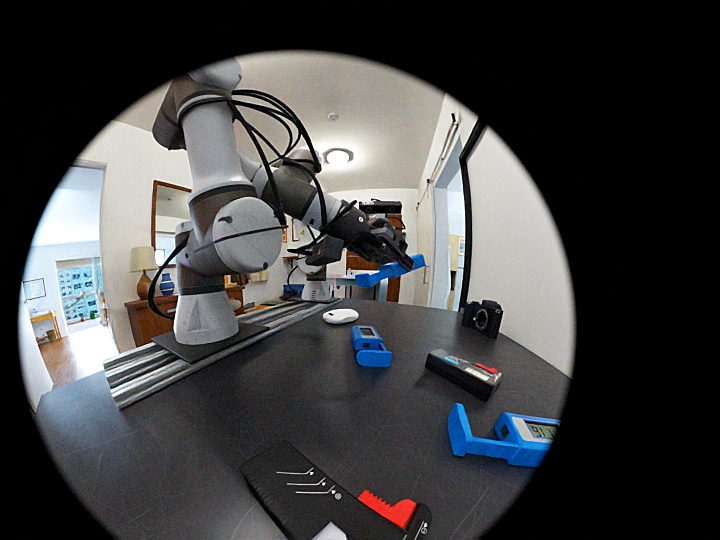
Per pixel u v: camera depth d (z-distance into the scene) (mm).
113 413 127
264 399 184
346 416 157
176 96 82
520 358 213
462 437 91
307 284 744
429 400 163
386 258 319
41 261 1708
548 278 176
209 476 93
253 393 194
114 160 676
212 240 160
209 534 56
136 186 950
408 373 223
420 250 2113
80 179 652
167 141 152
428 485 78
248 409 167
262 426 146
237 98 726
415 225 2300
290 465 88
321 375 232
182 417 146
